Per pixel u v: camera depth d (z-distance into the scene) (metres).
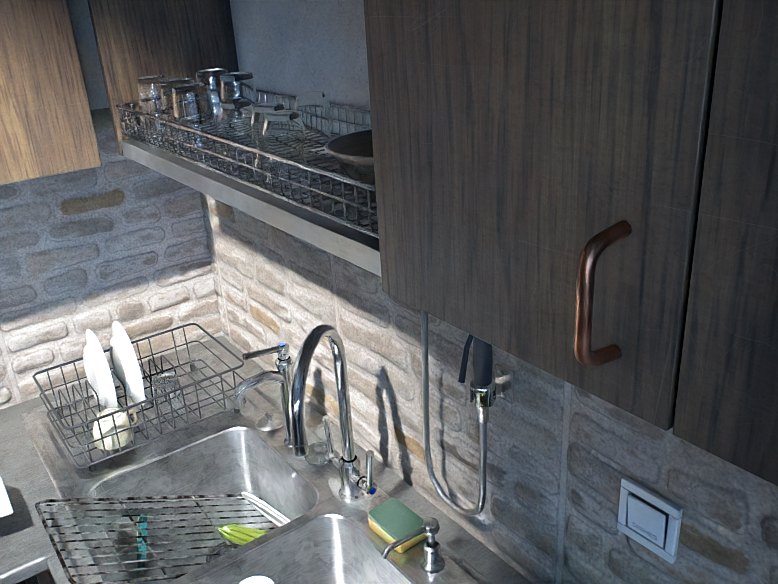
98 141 1.733
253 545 1.291
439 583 1.187
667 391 0.479
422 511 1.351
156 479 1.554
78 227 1.759
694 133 0.412
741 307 0.419
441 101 0.579
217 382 1.793
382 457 1.504
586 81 0.462
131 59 1.366
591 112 0.465
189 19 1.408
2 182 1.325
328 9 1.176
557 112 0.488
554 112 0.490
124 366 1.619
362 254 0.787
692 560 0.905
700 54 0.397
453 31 0.546
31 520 1.389
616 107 0.449
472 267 0.606
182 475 1.589
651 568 0.967
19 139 1.321
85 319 1.833
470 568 1.210
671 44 0.408
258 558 1.292
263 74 1.416
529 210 0.534
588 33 0.451
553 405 1.026
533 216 0.533
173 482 1.580
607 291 0.496
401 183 0.654
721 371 0.441
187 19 1.406
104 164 1.756
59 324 1.800
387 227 0.692
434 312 0.669
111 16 1.324
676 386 0.479
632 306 0.483
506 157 0.538
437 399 1.269
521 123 0.517
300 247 1.527
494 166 0.551
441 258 0.637
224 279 1.948
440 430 1.290
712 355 0.443
